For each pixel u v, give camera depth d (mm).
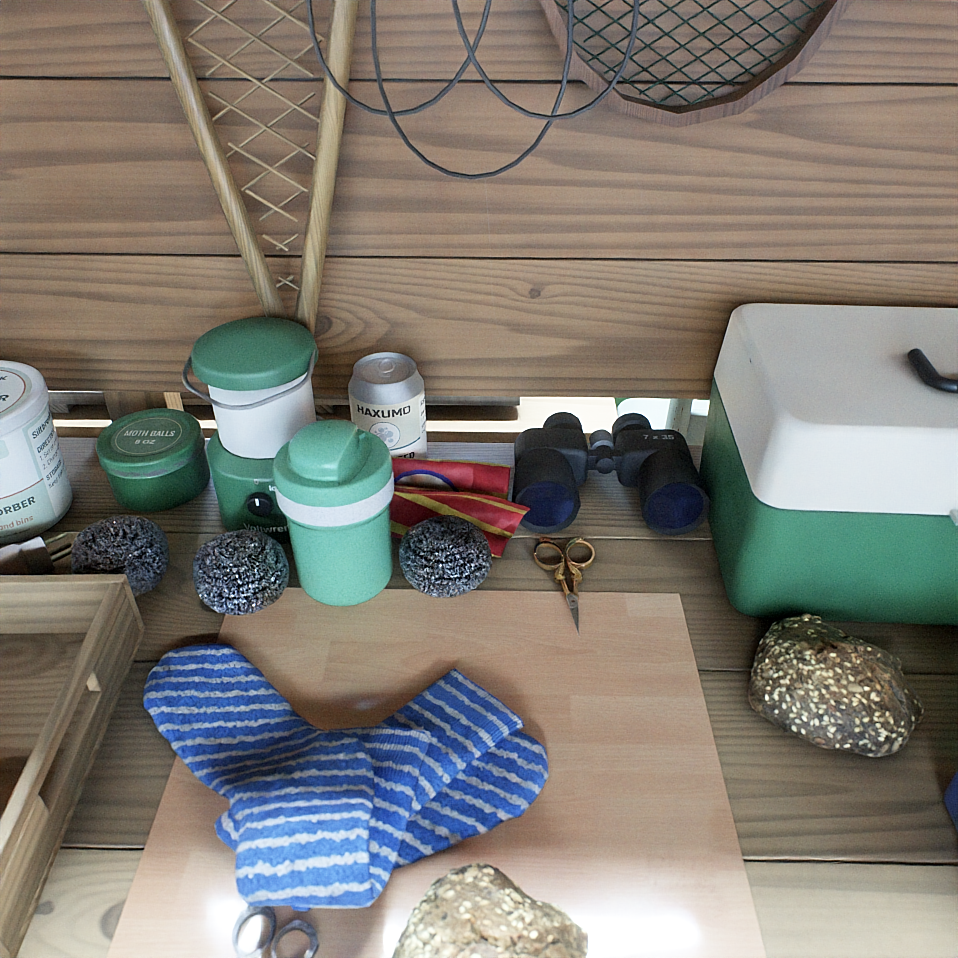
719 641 640
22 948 463
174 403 878
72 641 630
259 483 684
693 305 758
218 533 739
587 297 755
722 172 685
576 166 684
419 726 562
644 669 617
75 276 751
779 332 652
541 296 755
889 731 549
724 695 600
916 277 738
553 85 647
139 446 746
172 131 673
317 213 658
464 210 708
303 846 457
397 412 716
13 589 607
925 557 605
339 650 631
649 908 480
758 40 625
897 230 712
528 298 756
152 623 653
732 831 517
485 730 555
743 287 746
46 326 782
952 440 546
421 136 672
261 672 606
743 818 525
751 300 754
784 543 603
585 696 598
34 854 479
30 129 674
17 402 679
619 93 635
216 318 774
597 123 663
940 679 612
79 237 729
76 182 699
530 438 774
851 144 670
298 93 654
